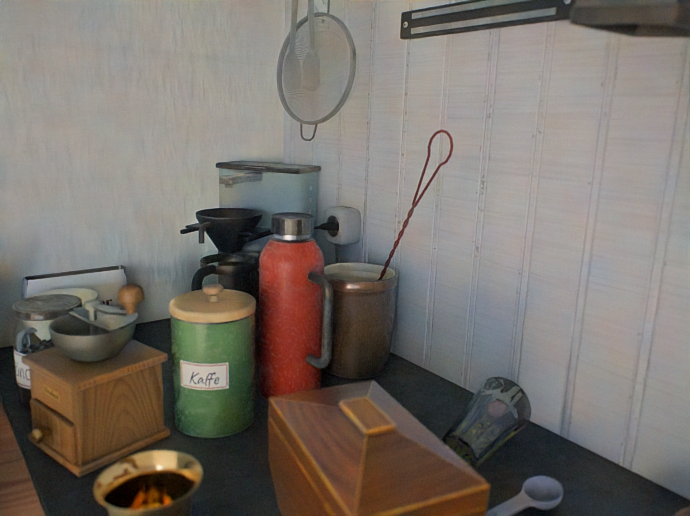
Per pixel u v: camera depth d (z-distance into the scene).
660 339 0.690
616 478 0.717
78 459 0.688
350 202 1.134
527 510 0.651
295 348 0.849
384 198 1.054
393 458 0.475
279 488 0.587
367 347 0.948
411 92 0.971
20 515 0.616
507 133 0.829
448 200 0.931
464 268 0.920
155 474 0.554
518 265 0.838
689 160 0.644
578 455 0.764
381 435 0.496
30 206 1.028
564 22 0.744
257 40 1.220
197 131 1.182
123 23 1.060
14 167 1.002
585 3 0.506
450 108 0.907
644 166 0.682
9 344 1.052
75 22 1.014
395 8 0.980
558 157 0.770
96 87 1.054
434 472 0.467
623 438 0.740
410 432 0.514
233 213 1.110
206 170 1.209
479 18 0.829
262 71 1.241
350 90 0.887
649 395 0.708
